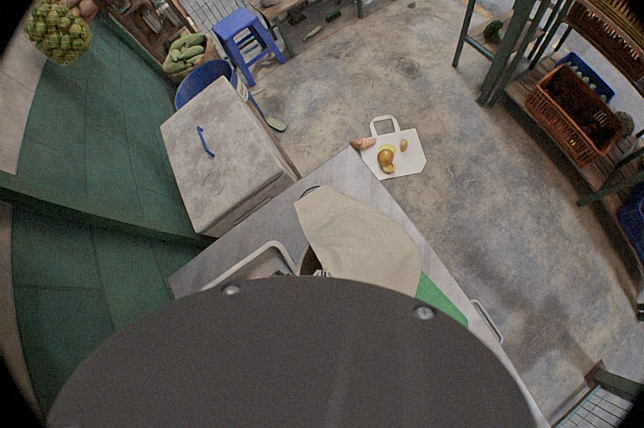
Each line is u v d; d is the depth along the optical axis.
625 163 0.914
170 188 0.935
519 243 1.153
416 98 1.485
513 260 1.139
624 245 0.978
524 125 1.298
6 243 0.244
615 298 0.925
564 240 1.093
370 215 0.361
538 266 1.099
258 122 1.039
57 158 0.446
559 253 1.085
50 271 0.316
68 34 0.449
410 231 0.465
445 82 1.476
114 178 0.640
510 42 0.909
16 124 0.335
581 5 0.695
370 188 0.503
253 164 0.757
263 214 0.536
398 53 1.607
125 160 0.737
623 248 0.976
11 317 0.200
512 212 1.200
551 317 1.013
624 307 0.891
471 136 1.352
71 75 0.604
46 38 0.396
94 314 0.364
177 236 0.722
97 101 0.713
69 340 0.284
